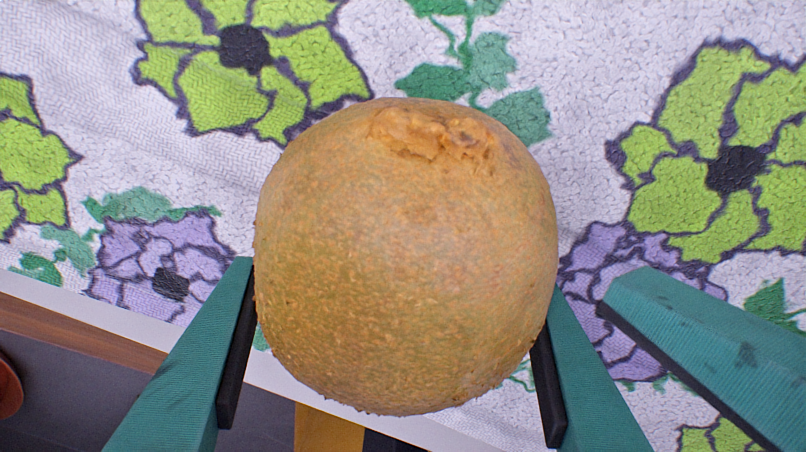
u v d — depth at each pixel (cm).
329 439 102.1
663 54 11.1
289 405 132.2
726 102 11.5
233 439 139.5
